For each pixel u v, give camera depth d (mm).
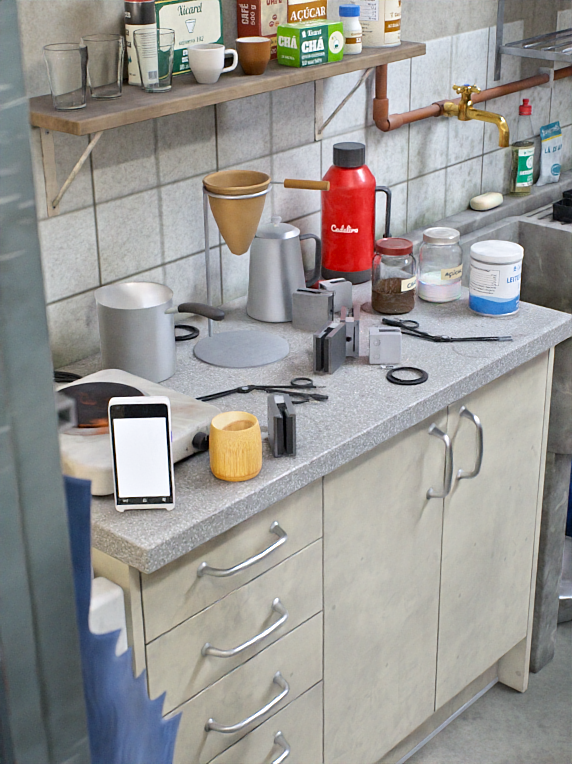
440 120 2879
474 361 2212
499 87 2978
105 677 926
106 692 928
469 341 2295
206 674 1898
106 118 1887
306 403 2064
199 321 2403
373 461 2086
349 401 2069
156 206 2286
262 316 2391
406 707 2397
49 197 2093
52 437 728
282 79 2153
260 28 2241
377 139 2722
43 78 2026
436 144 2892
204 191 2133
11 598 723
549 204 3206
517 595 2630
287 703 2085
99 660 920
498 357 2228
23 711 754
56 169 2094
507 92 2999
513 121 3112
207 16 2180
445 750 2614
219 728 1924
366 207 2517
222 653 1864
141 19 2045
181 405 1927
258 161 2458
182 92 2034
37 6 1981
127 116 1917
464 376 2156
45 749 777
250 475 1827
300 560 2004
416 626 2342
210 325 2306
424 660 2401
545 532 2692
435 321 2387
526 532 2584
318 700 2154
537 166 3256
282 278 2363
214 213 2150
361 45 2333
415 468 2191
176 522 1724
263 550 1857
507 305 2399
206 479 1834
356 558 2126
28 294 688
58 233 2133
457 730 2670
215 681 1924
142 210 2263
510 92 3010
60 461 738
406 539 2232
